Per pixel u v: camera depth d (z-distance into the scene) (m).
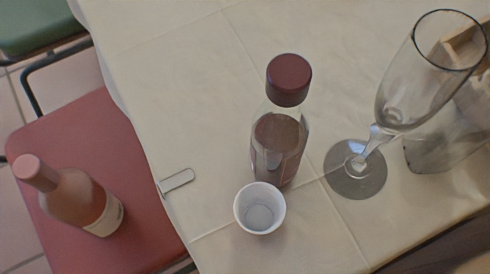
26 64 1.413
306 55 0.532
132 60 0.535
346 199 0.467
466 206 0.462
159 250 0.737
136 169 0.790
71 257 0.736
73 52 0.959
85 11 0.563
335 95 0.512
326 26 0.547
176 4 0.564
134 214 0.760
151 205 0.766
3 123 1.338
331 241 0.451
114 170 0.790
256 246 0.451
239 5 0.561
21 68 1.409
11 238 1.209
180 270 0.784
